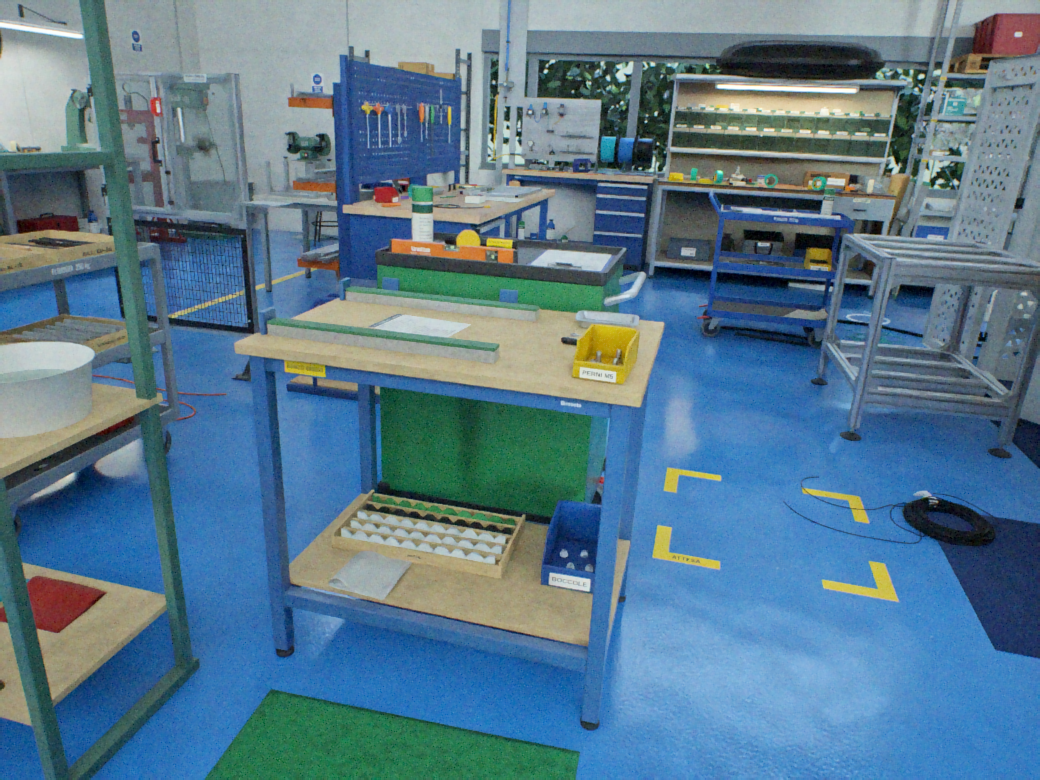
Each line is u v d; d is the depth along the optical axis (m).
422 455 2.352
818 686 1.907
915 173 9.553
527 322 1.895
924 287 7.171
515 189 5.023
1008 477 3.158
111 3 7.086
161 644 1.947
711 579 2.341
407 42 7.698
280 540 1.808
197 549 2.373
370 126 3.912
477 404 2.241
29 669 1.369
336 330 1.633
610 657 1.976
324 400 3.654
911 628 2.151
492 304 1.922
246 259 3.745
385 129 4.090
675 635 2.074
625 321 1.918
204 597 2.142
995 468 3.239
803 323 4.862
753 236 7.114
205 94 7.633
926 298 6.682
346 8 7.726
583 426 2.173
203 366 4.055
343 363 1.563
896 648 2.063
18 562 1.313
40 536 2.404
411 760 1.628
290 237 8.351
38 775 1.553
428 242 2.180
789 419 3.688
